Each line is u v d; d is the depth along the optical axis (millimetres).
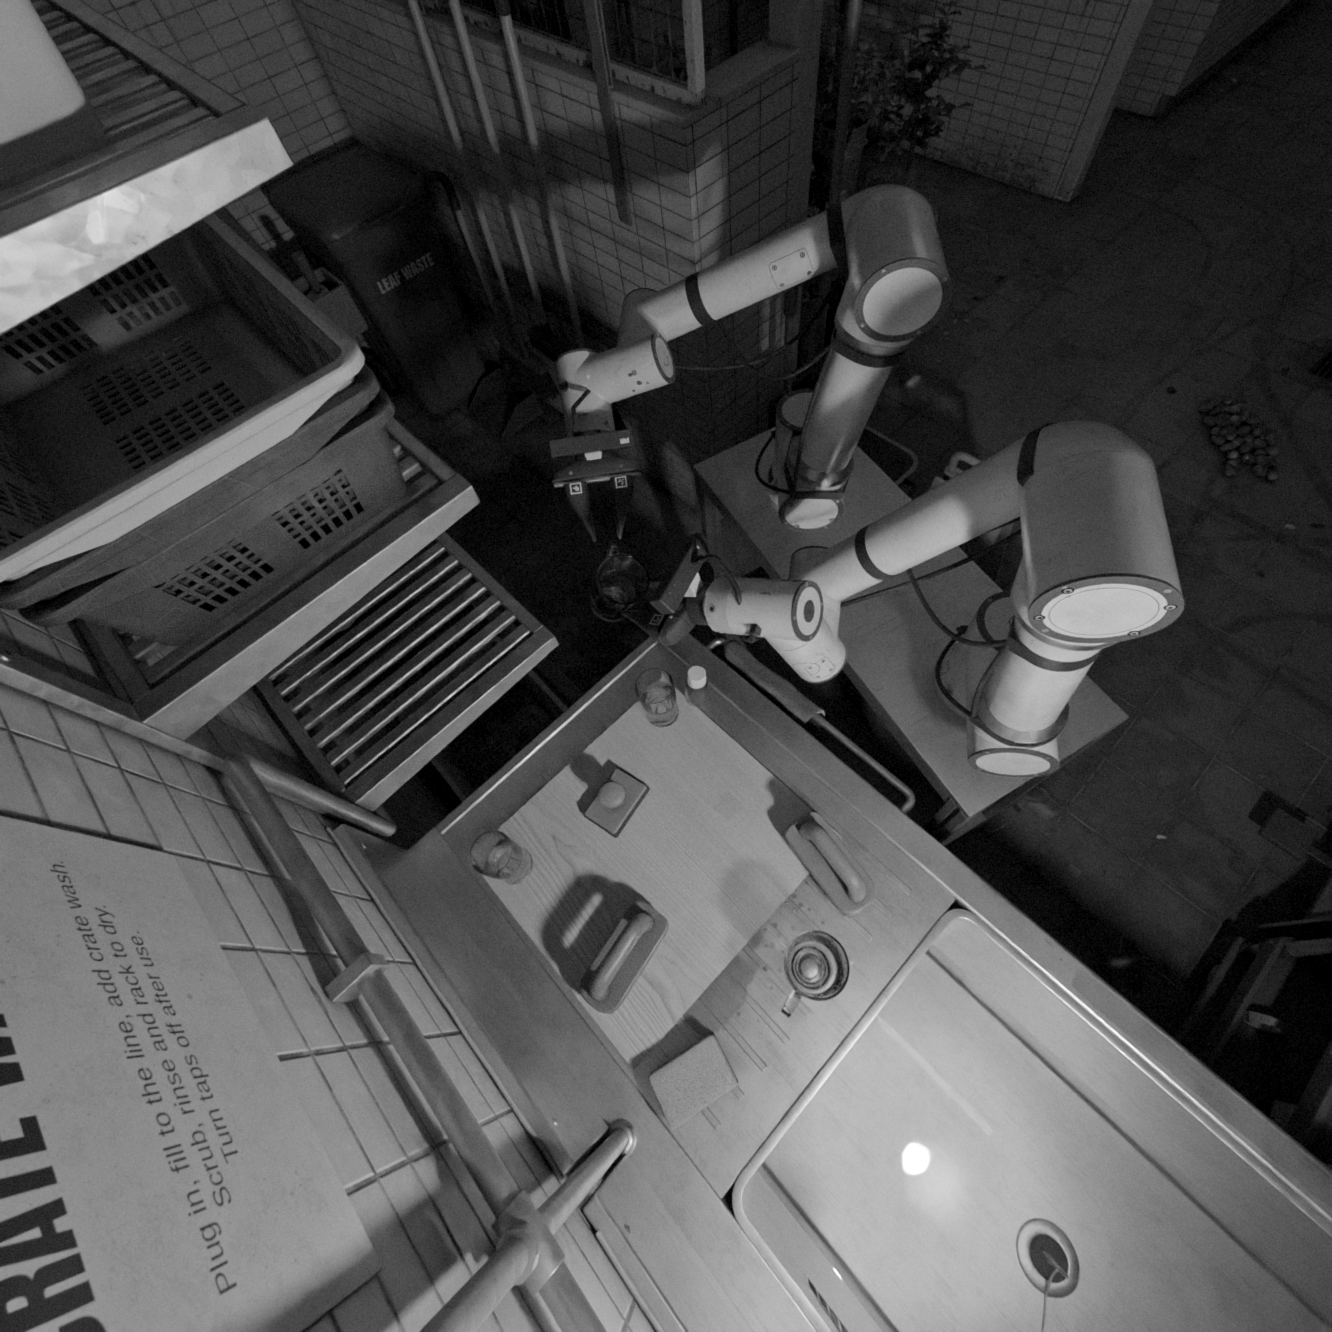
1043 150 3101
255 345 830
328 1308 353
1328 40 3647
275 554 689
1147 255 2929
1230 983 1468
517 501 2562
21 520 631
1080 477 602
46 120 422
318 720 1051
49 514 688
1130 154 3320
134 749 635
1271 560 2130
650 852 1038
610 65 1350
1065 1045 1001
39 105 416
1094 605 582
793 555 1004
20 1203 274
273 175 460
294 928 628
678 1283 690
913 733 1134
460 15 1521
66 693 576
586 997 909
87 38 540
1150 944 1639
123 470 737
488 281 2442
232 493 591
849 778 1067
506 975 972
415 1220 466
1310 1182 787
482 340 2890
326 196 2142
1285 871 1692
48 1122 306
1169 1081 843
